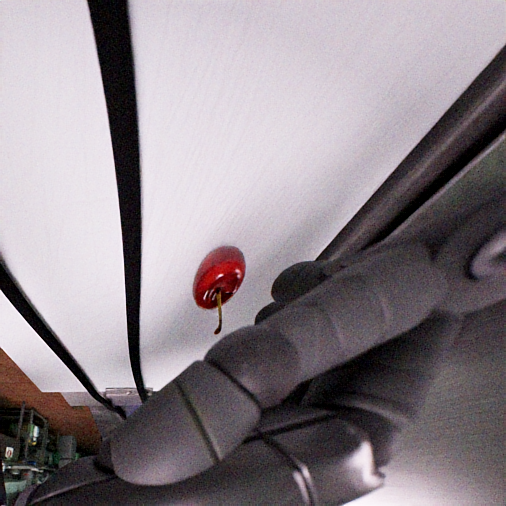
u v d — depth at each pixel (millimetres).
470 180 61
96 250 94
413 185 71
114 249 94
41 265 101
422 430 91
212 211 81
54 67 52
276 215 82
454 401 80
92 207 79
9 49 50
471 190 61
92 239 90
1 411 2604
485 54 51
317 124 61
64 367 194
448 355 77
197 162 68
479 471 81
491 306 66
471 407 77
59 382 225
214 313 130
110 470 53
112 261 99
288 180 72
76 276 107
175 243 92
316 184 73
